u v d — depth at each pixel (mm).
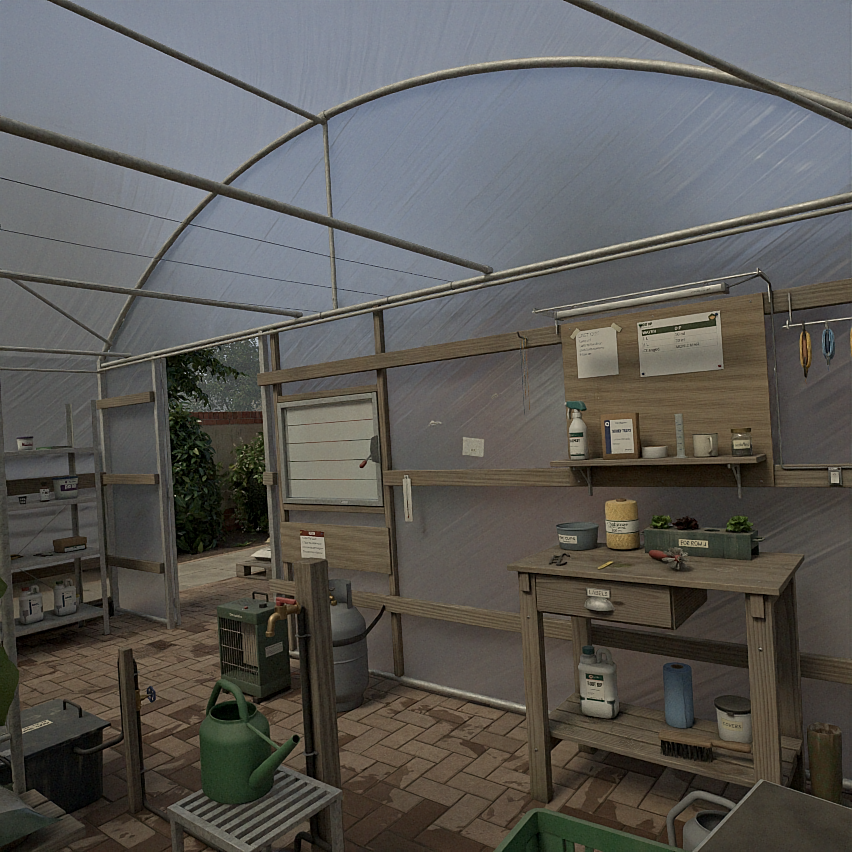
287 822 1533
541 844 722
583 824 693
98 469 4637
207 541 8247
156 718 3146
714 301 2302
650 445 2459
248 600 3527
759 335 2217
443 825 2156
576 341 2627
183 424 8195
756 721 1821
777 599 2137
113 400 4981
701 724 2252
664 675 2276
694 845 1737
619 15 1706
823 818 1199
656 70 2456
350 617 3134
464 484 3003
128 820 2283
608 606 2057
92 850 2117
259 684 3249
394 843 2074
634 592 2018
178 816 1593
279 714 3116
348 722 2985
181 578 6478
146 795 2444
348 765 2589
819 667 2148
